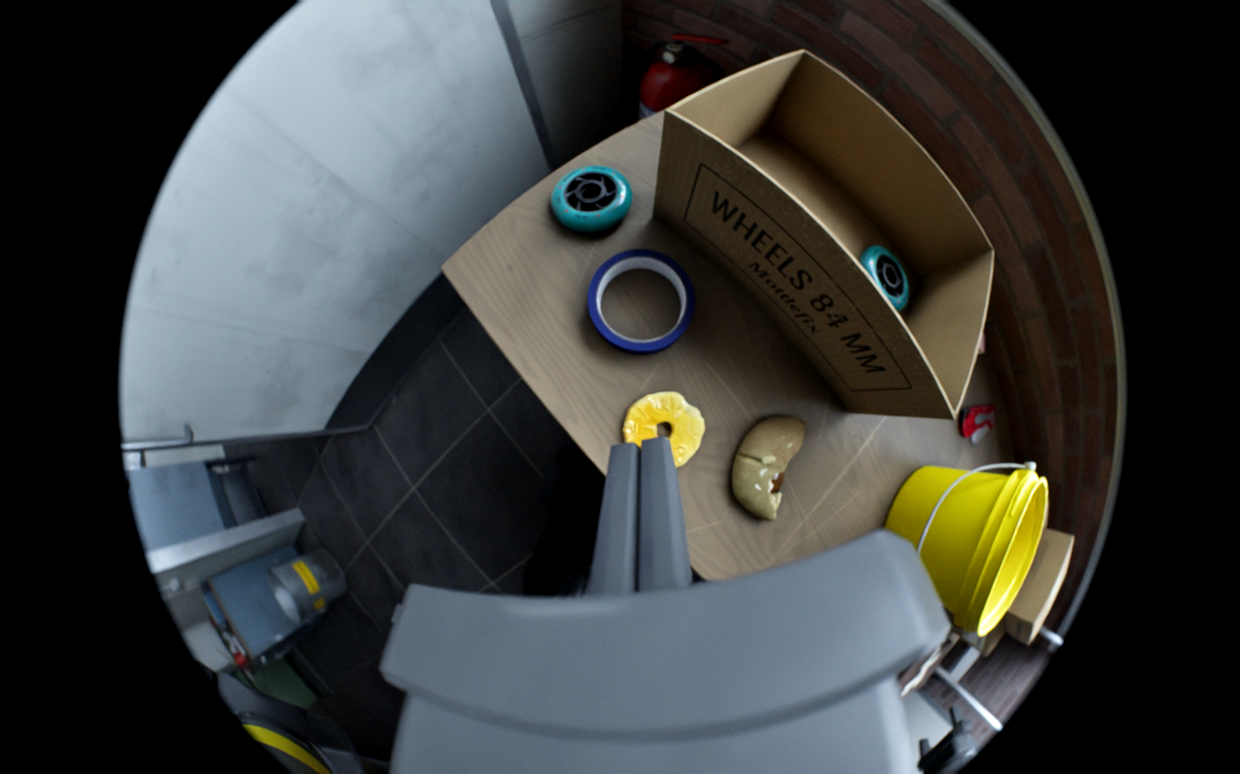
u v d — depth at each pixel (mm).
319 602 850
